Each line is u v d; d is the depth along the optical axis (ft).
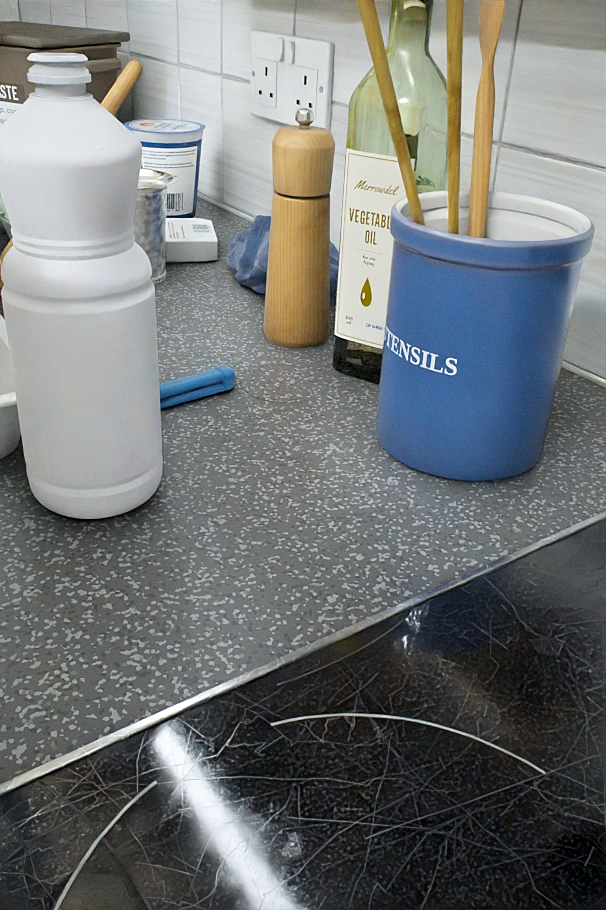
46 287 1.302
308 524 1.564
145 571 1.424
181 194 3.193
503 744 1.114
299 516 1.585
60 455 1.447
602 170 2.021
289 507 1.610
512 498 1.672
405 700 1.173
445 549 1.515
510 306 1.527
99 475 1.470
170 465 1.723
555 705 1.178
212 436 1.835
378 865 0.957
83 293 1.310
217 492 1.644
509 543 1.540
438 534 1.555
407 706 1.164
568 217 1.684
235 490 1.653
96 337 1.347
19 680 1.200
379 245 1.923
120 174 1.272
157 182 2.645
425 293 1.570
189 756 1.075
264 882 0.933
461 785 1.055
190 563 1.448
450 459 1.693
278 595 1.385
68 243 1.292
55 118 1.228
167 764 1.063
